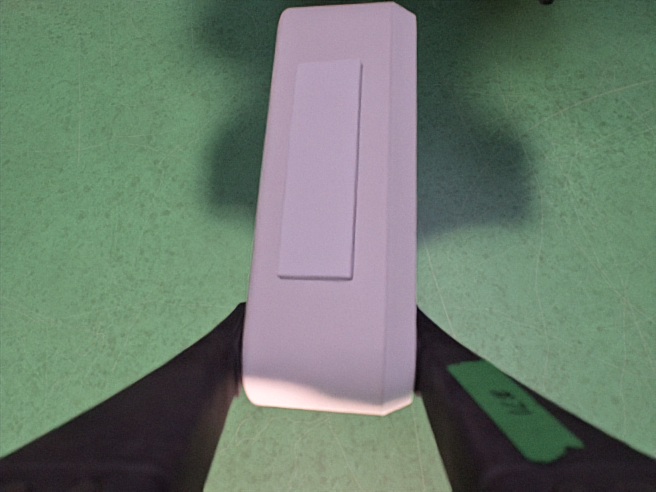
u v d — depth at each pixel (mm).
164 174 214
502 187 196
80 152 222
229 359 106
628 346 173
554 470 66
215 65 230
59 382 189
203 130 219
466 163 201
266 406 178
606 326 175
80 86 234
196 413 82
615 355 172
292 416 176
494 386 88
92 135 224
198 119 221
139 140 221
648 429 164
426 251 191
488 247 189
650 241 183
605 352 173
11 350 195
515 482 65
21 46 246
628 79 206
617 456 69
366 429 173
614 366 171
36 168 221
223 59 230
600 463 68
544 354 175
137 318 194
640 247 183
